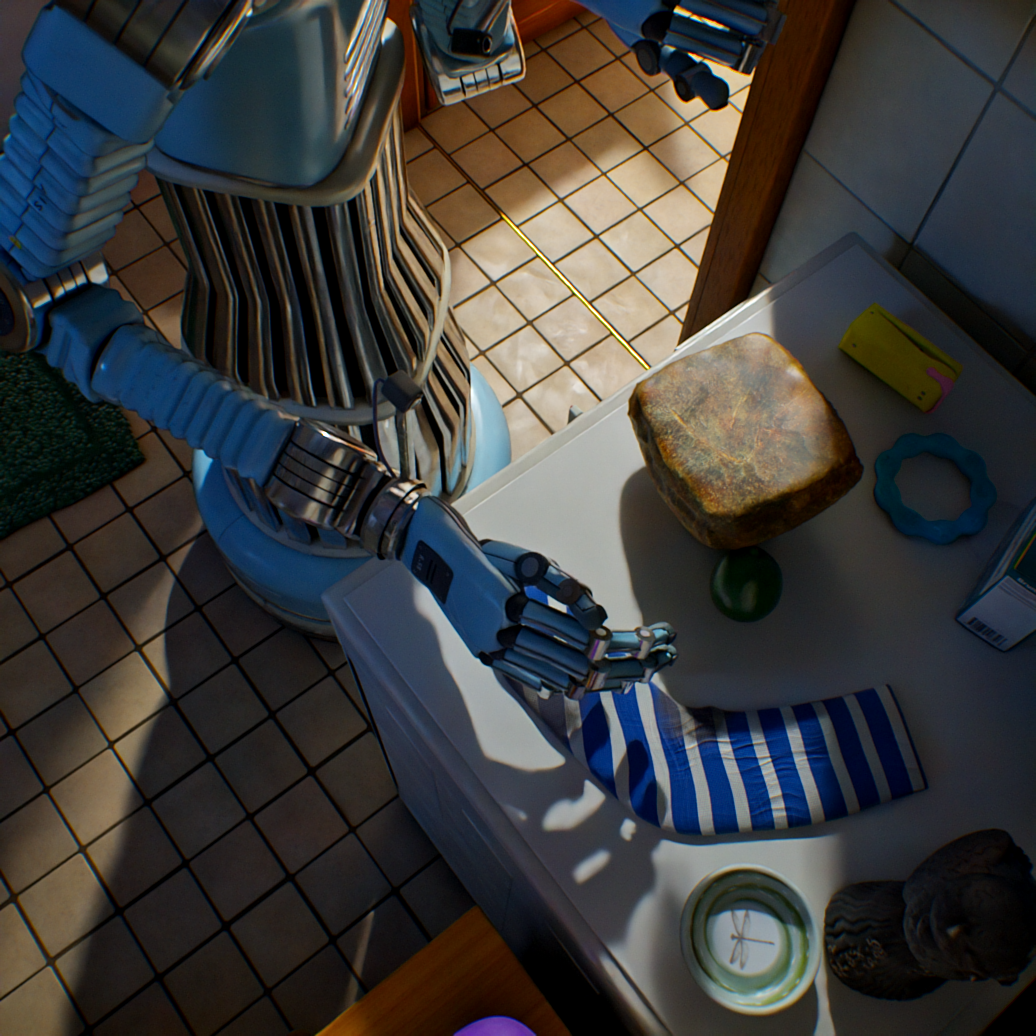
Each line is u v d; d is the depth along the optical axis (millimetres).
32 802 1627
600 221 2101
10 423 1868
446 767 832
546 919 879
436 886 1595
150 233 2058
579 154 2168
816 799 810
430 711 840
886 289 1015
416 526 806
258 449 840
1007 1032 914
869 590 891
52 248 808
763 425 840
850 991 767
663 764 819
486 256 2059
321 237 1059
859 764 823
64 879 1583
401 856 1611
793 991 747
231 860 1601
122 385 868
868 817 817
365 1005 799
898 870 802
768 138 1114
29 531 1803
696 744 825
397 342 1198
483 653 804
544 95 2228
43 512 1805
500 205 2109
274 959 1548
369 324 1154
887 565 901
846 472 820
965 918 615
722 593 845
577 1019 1237
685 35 676
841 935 755
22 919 1560
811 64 1010
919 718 849
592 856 799
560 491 919
